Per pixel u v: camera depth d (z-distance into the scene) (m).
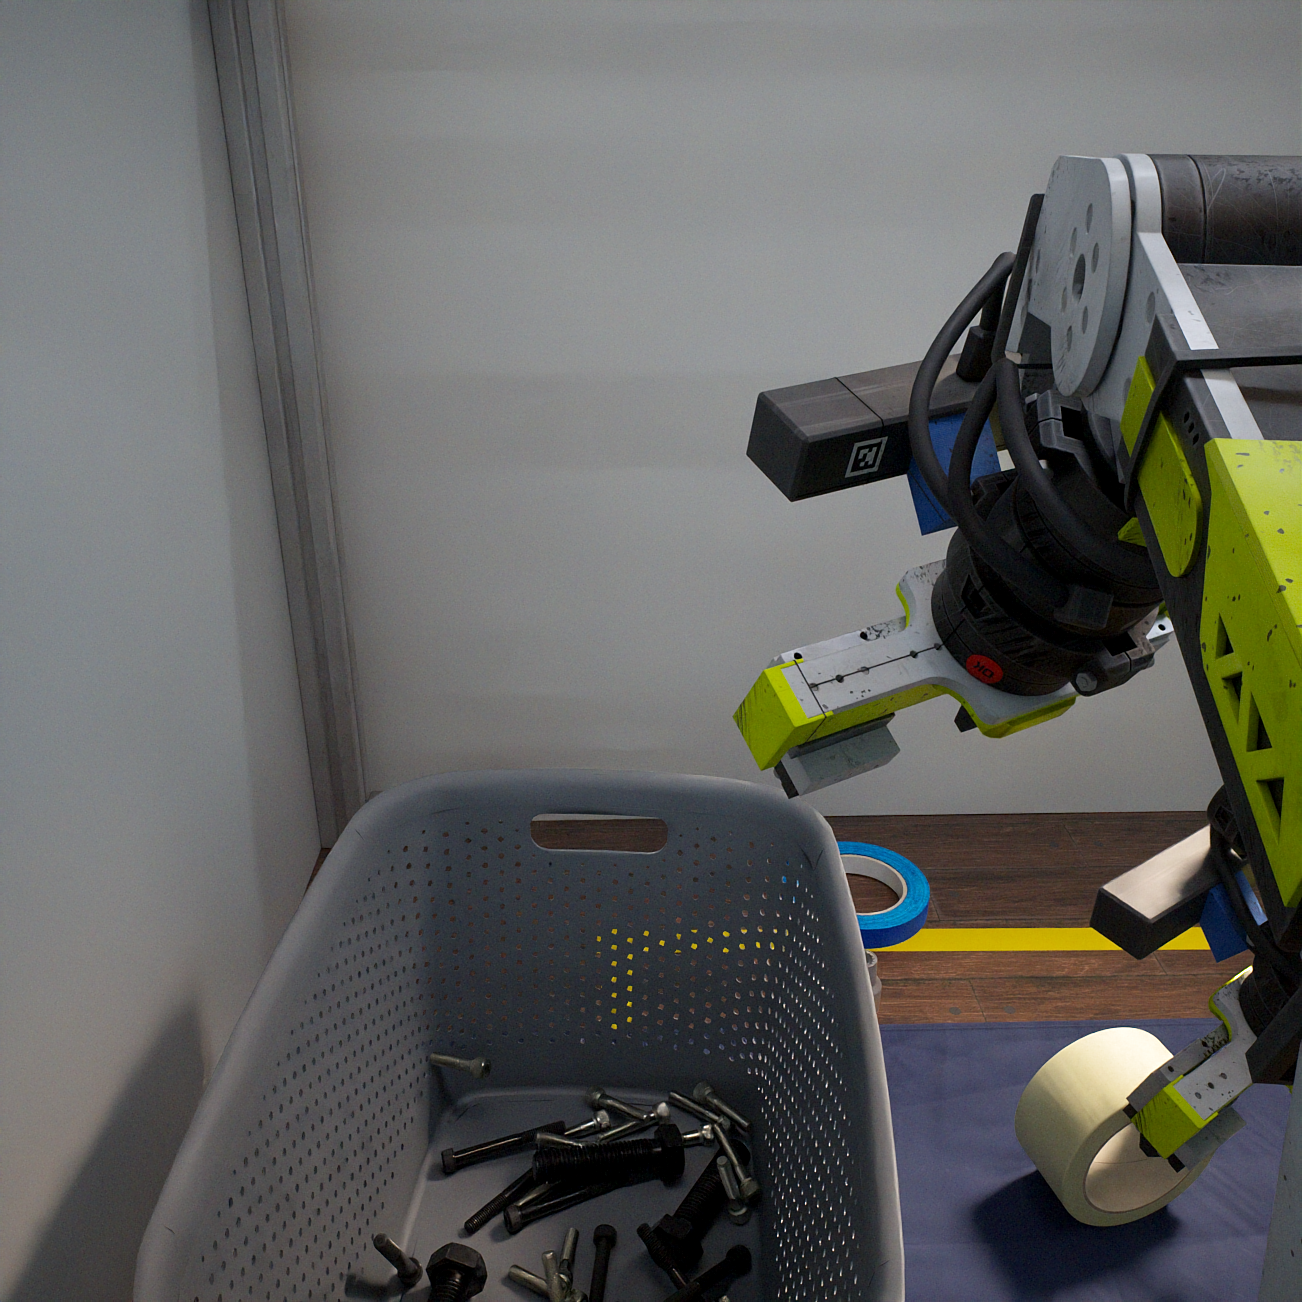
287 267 0.828
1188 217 0.254
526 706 1.028
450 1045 0.823
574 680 1.019
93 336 0.585
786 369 0.910
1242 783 0.174
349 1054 0.629
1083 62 0.826
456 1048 0.762
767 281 0.882
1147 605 0.346
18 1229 0.504
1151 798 1.092
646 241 0.866
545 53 0.812
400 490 0.941
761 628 1.004
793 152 0.844
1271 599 0.164
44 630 0.532
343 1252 0.600
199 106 0.742
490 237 0.862
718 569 0.979
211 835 0.752
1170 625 0.438
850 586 0.990
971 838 1.058
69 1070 0.552
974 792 1.082
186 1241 0.444
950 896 0.981
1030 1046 0.826
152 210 0.663
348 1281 0.600
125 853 0.618
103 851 0.592
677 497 0.951
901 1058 0.815
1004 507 0.358
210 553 0.755
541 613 0.991
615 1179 0.708
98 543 0.589
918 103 0.833
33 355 0.524
